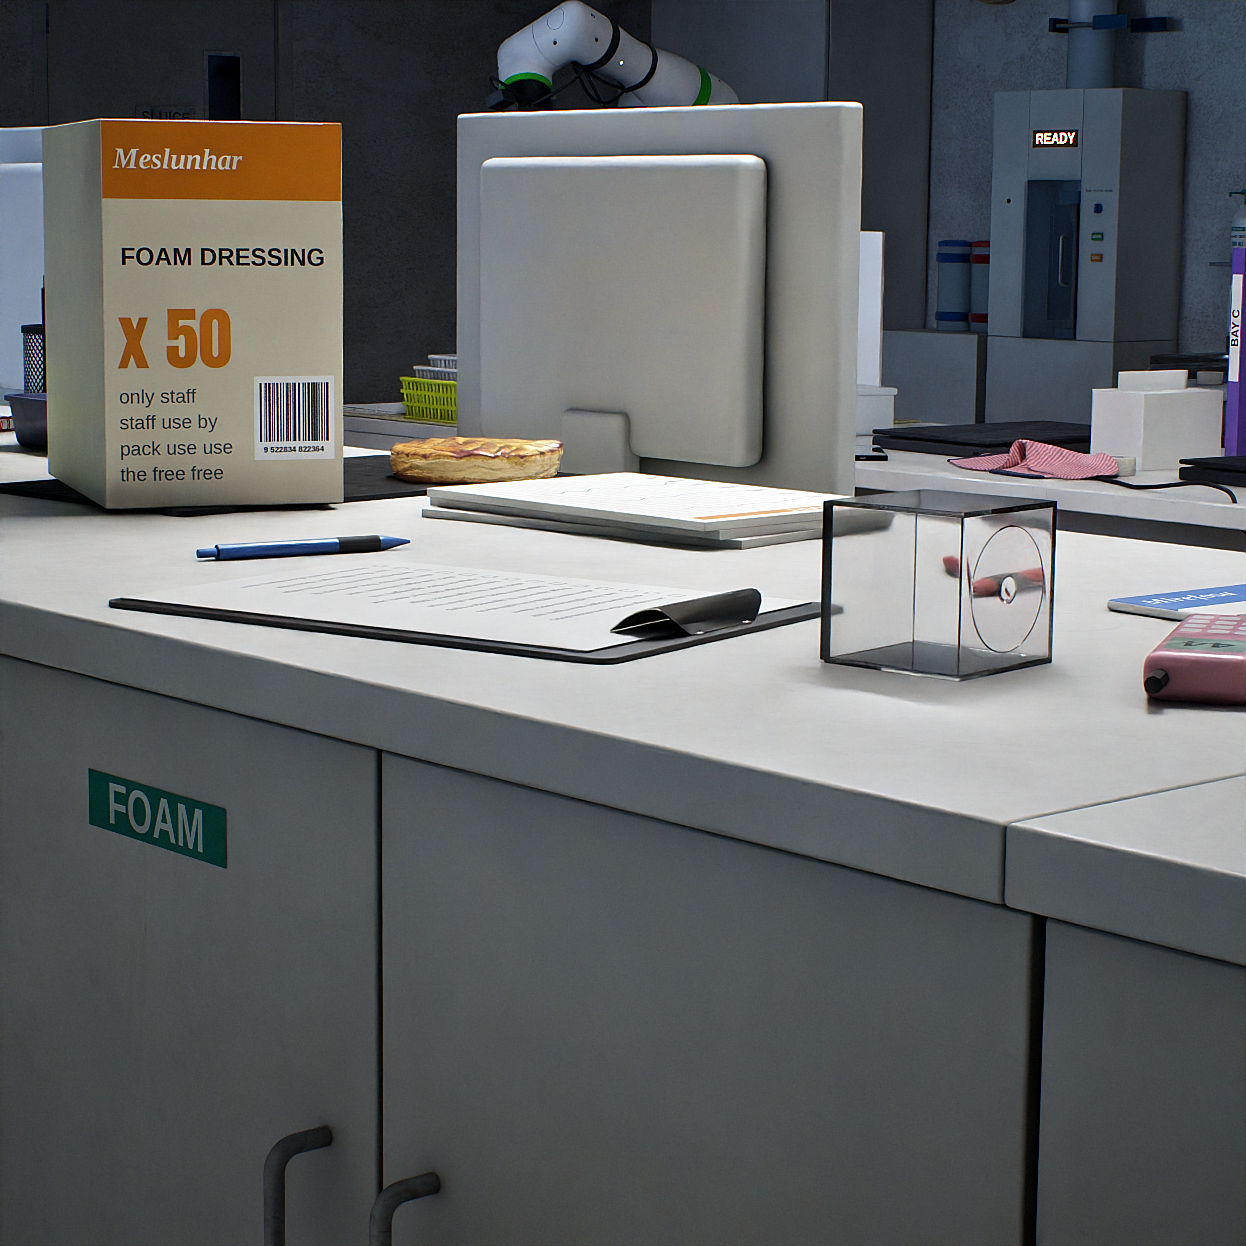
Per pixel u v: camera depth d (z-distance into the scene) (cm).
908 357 863.2
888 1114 104.6
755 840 105.9
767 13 869.2
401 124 937.1
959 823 97.9
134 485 189.1
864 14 861.5
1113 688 123.9
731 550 173.1
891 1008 104.0
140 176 186.3
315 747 130.8
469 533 180.8
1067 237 808.7
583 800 116.6
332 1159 132.8
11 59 839.4
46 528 181.1
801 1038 107.8
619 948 115.5
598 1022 117.0
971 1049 101.1
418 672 126.3
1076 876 94.1
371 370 940.8
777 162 218.9
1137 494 363.2
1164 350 818.6
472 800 122.1
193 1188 142.6
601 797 112.4
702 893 111.3
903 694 121.8
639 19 985.9
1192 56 809.6
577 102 986.3
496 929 121.7
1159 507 359.0
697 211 221.3
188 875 140.3
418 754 121.5
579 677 125.4
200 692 134.2
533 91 543.5
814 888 106.5
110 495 188.6
